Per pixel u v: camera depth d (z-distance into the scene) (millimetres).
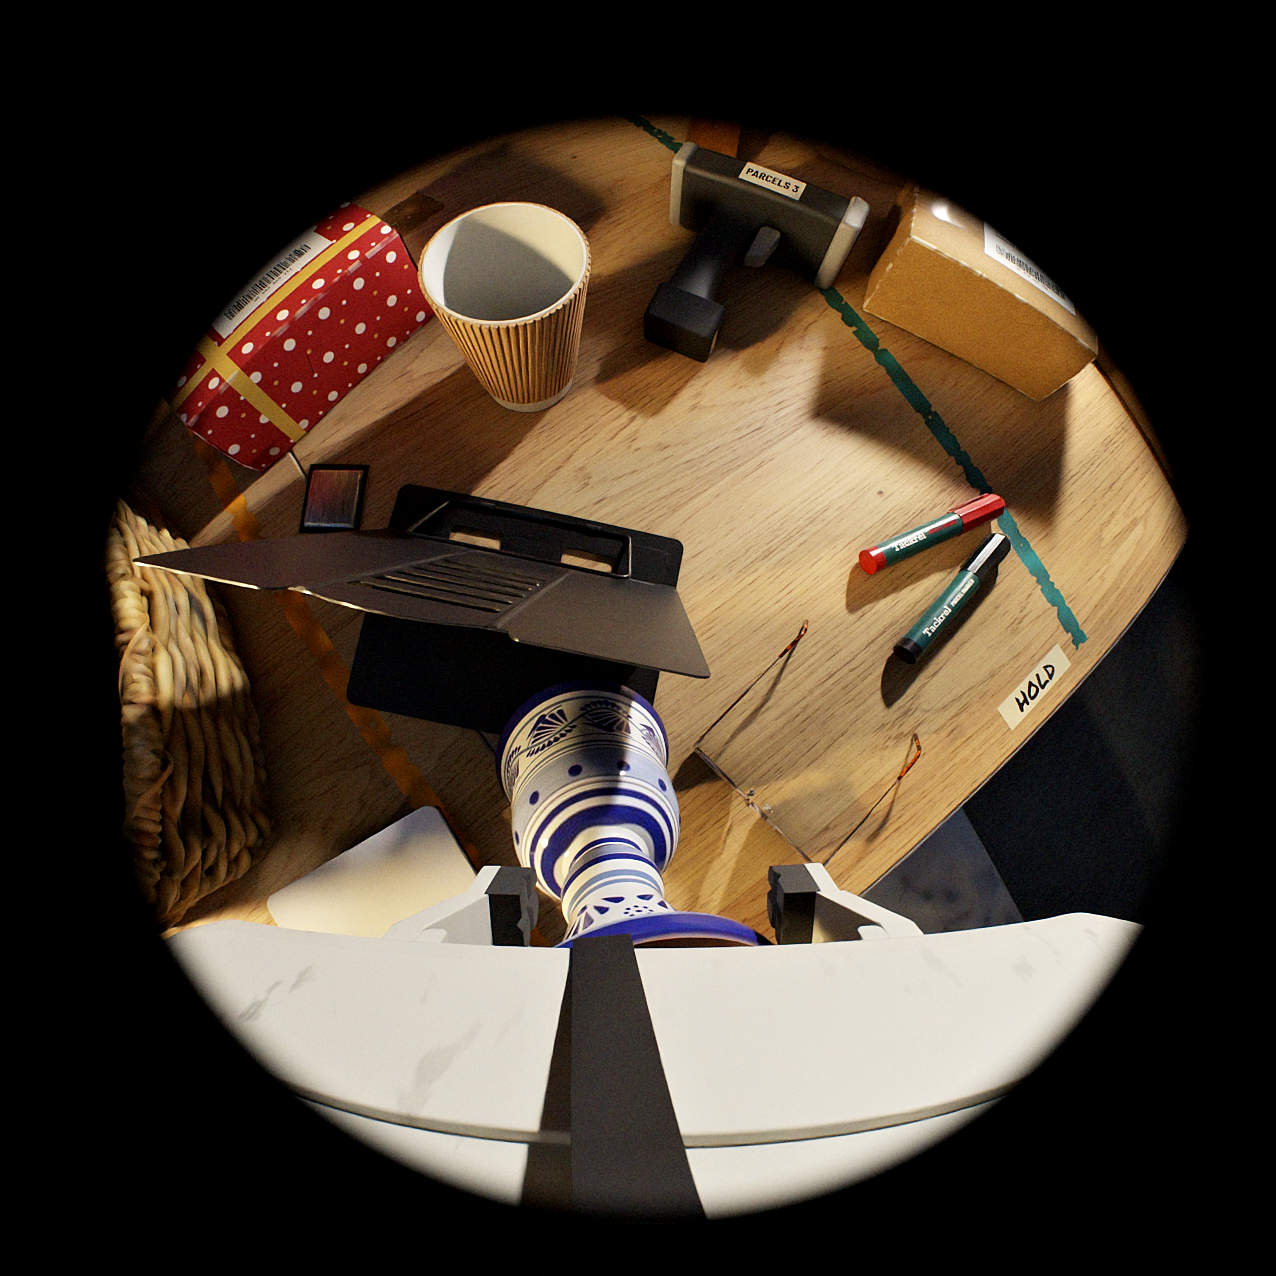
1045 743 1304
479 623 162
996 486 395
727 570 368
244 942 80
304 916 305
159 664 234
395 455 353
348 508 342
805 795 360
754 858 353
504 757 276
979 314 348
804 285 395
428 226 371
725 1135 51
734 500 373
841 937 111
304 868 324
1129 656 1357
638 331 378
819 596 372
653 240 386
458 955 83
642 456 369
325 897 307
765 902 351
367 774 334
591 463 365
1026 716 381
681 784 352
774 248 358
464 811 338
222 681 292
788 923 120
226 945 78
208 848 251
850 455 384
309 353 296
